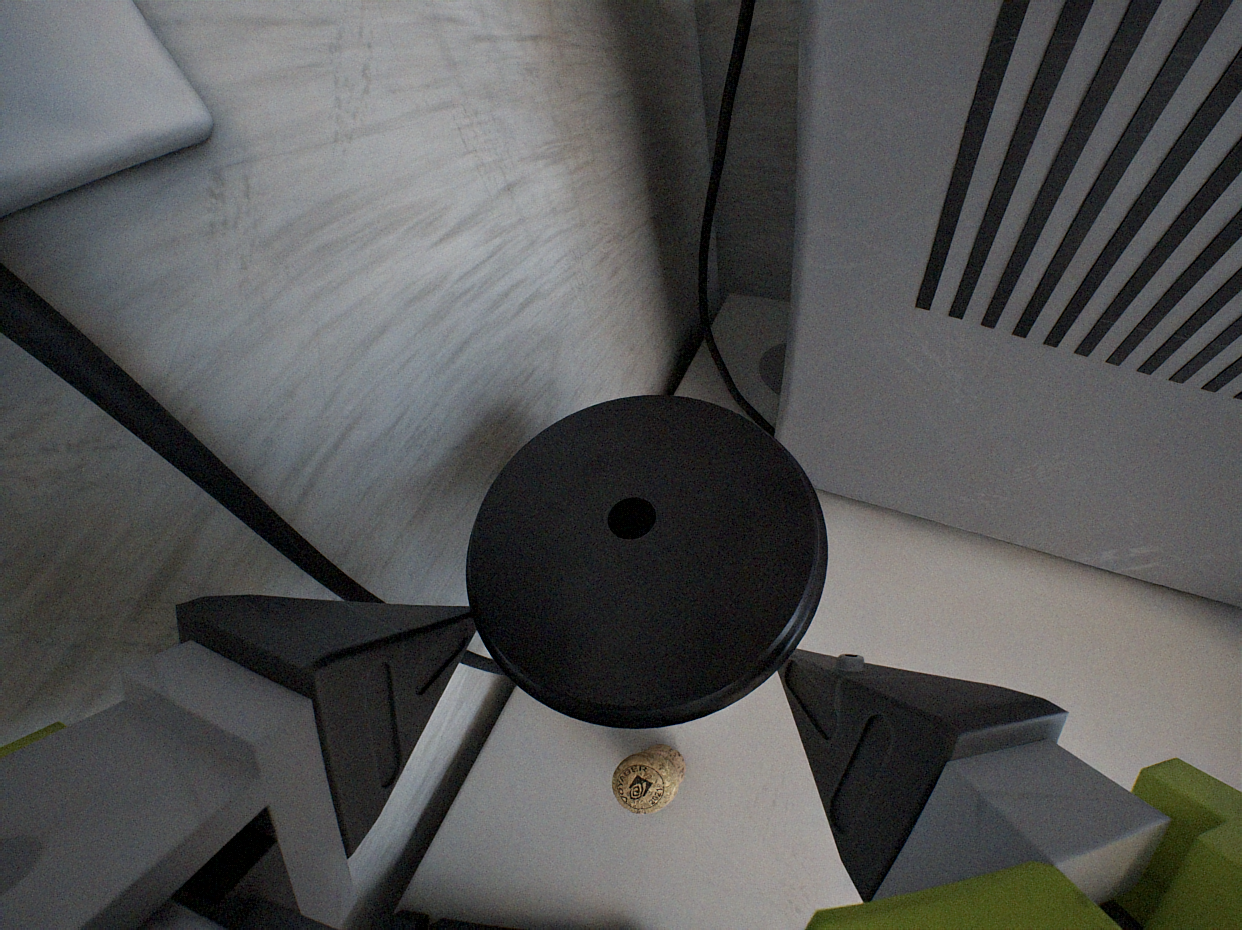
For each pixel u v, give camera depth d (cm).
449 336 10.8
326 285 6.7
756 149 23.4
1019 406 9.6
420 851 12.9
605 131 13.6
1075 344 7.1
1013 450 10.9
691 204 24.9
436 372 10.8
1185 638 9.4
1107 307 5.9
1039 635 12.2
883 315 10.4
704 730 14.1
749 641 6.0
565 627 6.7
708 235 20.1
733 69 11.2
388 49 5.3
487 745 14.7
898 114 5.7
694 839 11.2
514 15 7.3
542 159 11.3
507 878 10.7
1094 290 5.9
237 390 5.5
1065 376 7.9
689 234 26.0
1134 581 11.8
